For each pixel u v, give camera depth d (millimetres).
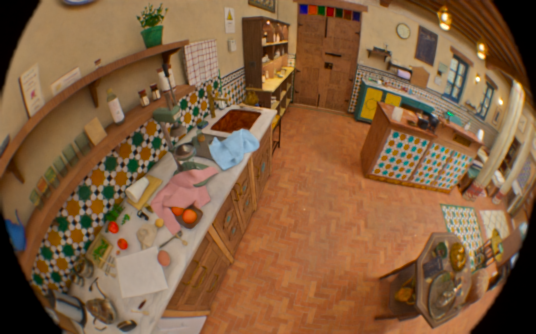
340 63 2998
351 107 3501
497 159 742
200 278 766
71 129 399
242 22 1657
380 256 1235
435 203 1573
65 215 347
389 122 1497
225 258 1104
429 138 1389
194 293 700
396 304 649
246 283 1162
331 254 1345
